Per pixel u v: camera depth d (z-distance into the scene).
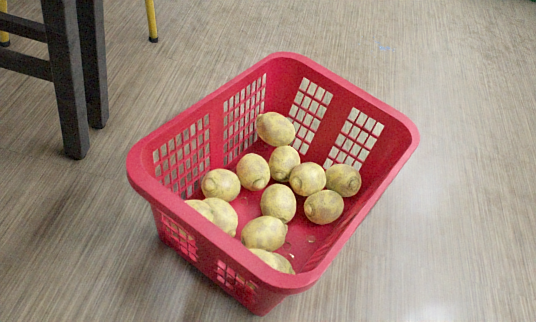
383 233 1.060
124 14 1.409
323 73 1.018
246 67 1.360
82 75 0.885
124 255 0.895
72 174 0.993
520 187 1.260
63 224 0.912
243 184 1.023
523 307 1.005
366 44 1.579
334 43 1.542
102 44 0.937
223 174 0.965
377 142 1.012
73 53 0.822
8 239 0.869
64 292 0.826
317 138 1.090
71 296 0.824
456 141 1.334
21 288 0.815
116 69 1.239
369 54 1.542
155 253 0.911
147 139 0.790
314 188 1.005
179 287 0.876
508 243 1.118
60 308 0.806
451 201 1.171
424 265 1.025
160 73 1.265
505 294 1.018
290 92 1.078
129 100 1.173
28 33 0.932
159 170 1.047
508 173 1.288
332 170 1.037
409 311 0.942
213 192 0.956
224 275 0.839
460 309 0.970
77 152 0.994
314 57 1.465
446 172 1.239
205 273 0.896
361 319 0.909
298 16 1.609
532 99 1.565
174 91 1.229
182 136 0.864
